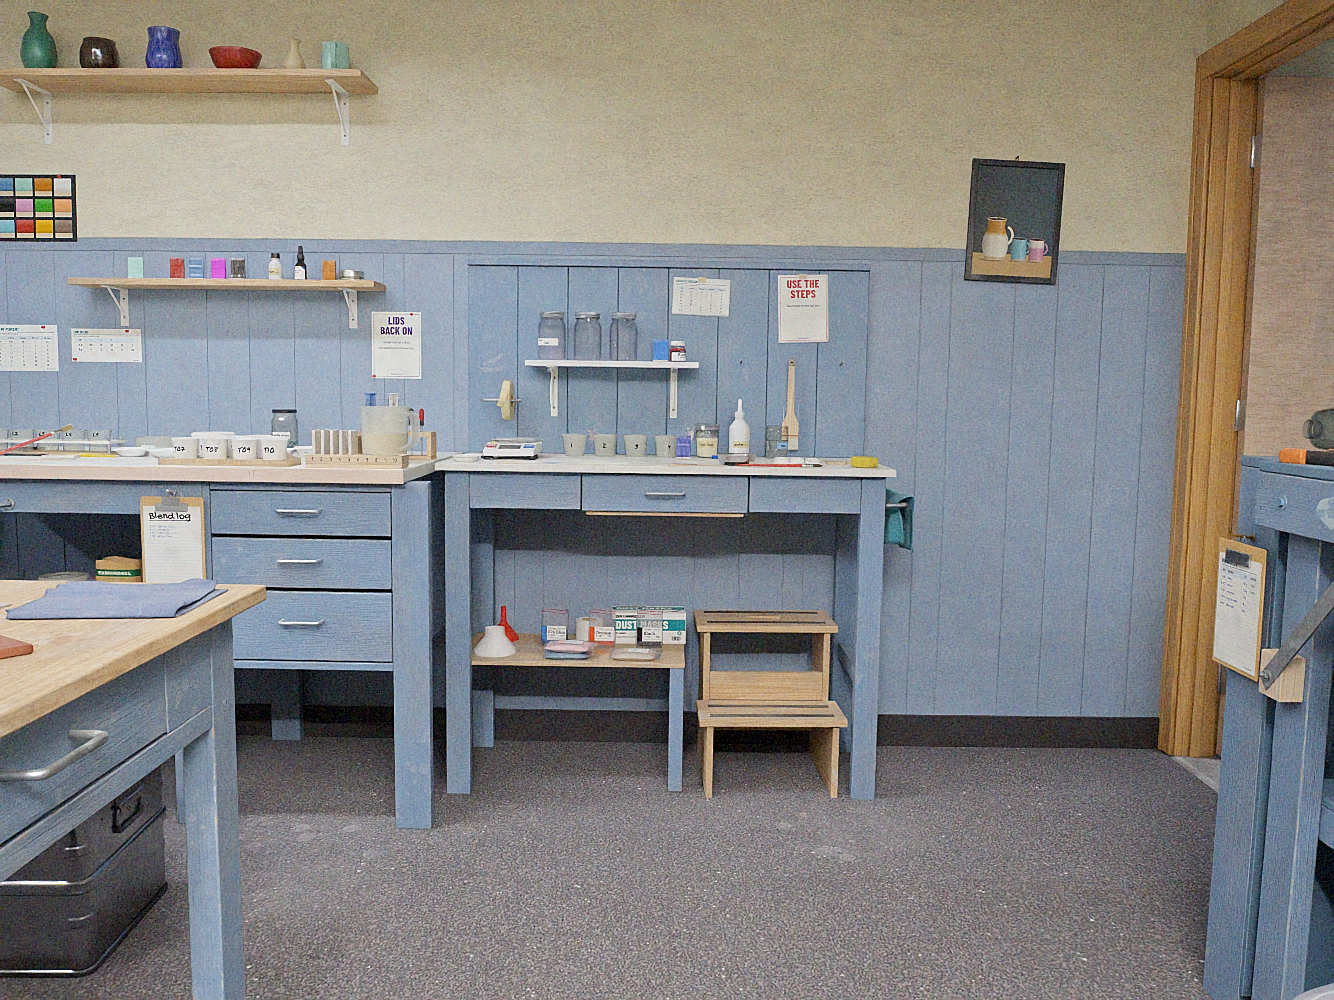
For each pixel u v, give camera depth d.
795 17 3.214
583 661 2.984
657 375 3.303
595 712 3.417
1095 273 3.287
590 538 3.372
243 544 2.655
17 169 3.263
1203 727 3.346
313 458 2.618
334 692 3.423
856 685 2.936
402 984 2.011
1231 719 1.949
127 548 3.378
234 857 1.294
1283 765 1.767
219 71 3.049
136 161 3.260
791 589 3.386
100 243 3.285
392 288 3.297
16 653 0.944
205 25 3.220
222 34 3.222
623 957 2.124
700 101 3.239
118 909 2.133
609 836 2.703
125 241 3.284
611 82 3.234
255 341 3.313
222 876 1.259
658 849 2.630
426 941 2.171
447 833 2.703
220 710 1.250
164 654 1.109
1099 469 3.347
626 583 3.386
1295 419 3.204
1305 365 3.188
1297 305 3.171
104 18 3.218
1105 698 3.419
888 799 2.975
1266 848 1.811
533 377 3.305
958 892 2.421
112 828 2.106
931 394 3.325
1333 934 1.876
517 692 3.421
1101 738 3.422
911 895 2.404
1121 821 2.835
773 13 3.213
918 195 3.265
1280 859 1.769
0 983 1.975
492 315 3.286
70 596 1.171
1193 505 3.277
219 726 1.248
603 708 3.426
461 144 3.253
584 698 3.423
